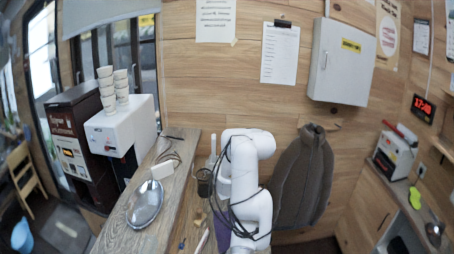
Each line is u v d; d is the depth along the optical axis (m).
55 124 0.520
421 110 0.641
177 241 0.581
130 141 0.641
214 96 0.936
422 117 0.632
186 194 0.798
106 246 0.350
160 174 0.618
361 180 1.083
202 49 0.846
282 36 0.800
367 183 1.002
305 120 0.950
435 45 0.424
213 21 0.790
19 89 0.879
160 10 0.722
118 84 0.651
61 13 0.701
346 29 0.675
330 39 0.705
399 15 0.637
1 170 0.598
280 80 0.884
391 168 0.772
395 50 0.740
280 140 1.023
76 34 0.754
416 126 0.718
